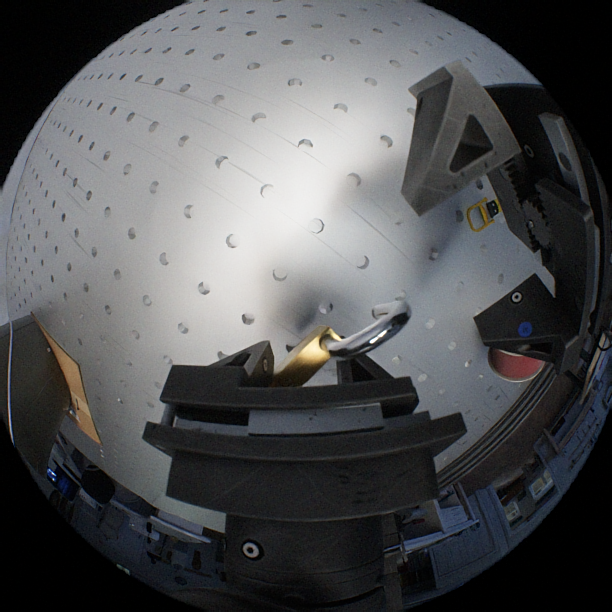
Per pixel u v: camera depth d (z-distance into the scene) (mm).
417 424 55
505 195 66
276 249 194
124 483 416
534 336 60
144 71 107
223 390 71
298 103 149
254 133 159
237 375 75
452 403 266
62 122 94
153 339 221
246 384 79
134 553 1260
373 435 55
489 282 206
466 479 2128
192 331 218
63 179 143
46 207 150
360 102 148
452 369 244
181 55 108
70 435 351
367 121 155
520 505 2469
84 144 132
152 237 185
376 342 67
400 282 205
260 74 134
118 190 165
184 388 71
